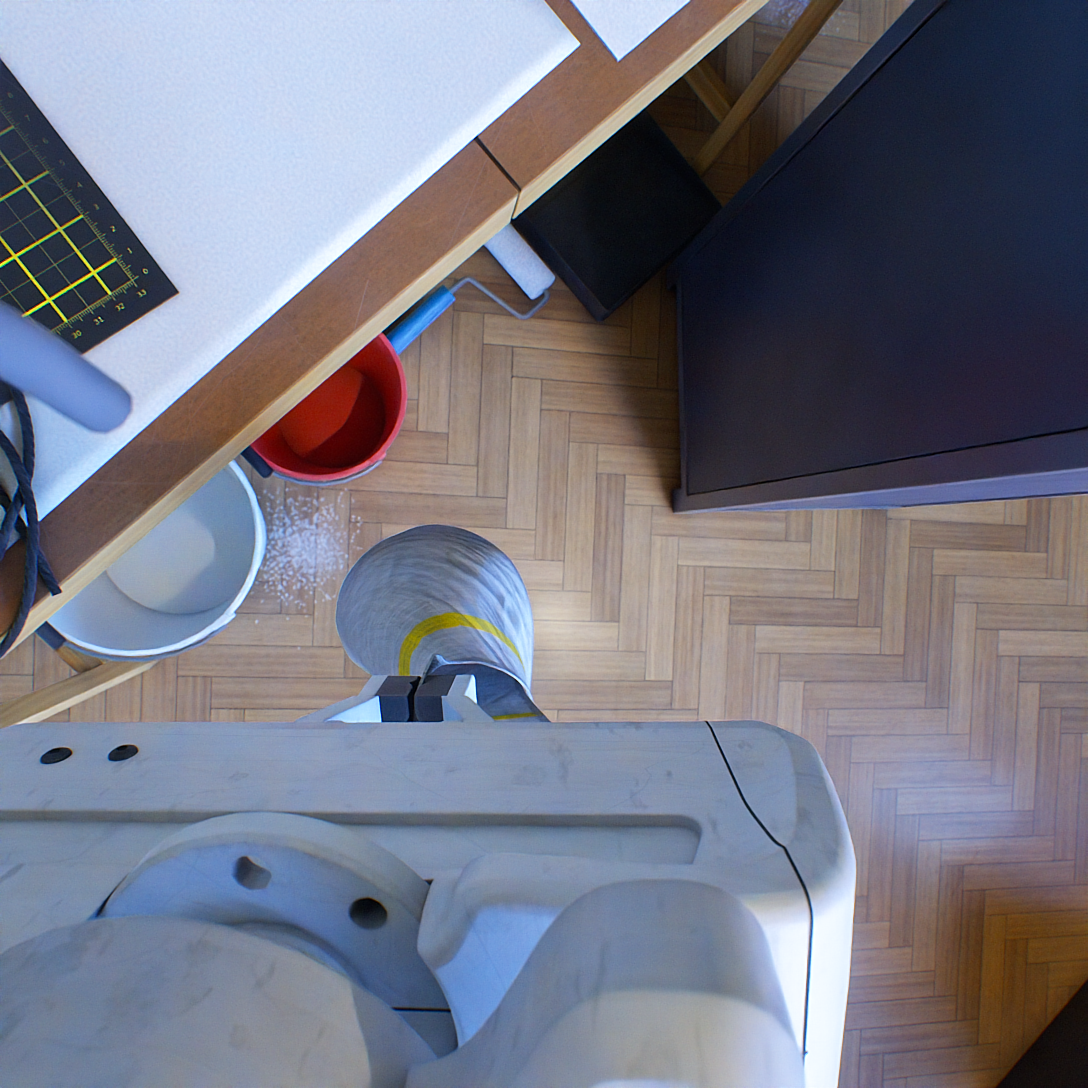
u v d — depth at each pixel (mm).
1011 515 1398
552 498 1234
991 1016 1414
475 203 410
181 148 381
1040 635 1416
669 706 1280
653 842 133
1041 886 1429
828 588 1331
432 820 140
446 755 159
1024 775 1416
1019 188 537
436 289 1192
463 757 158
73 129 372
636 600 1265
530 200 446
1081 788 1441
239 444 411
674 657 1280
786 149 854
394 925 115
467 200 409
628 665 1265
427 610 311
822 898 106
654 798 141
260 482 1149
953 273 604
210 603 1074
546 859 110
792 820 124
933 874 1384
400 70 401
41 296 369
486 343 1209
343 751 162
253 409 391
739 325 998
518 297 1217
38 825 144
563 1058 66
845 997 117
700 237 1111
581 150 439
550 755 158
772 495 918
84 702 1109
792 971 104
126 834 141
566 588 1242
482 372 1209
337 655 1176
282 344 393
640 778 148
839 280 763
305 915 115
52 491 374
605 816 137
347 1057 81
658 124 1254
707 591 1288
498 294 1211
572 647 1246
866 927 1361
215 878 115
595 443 1246
